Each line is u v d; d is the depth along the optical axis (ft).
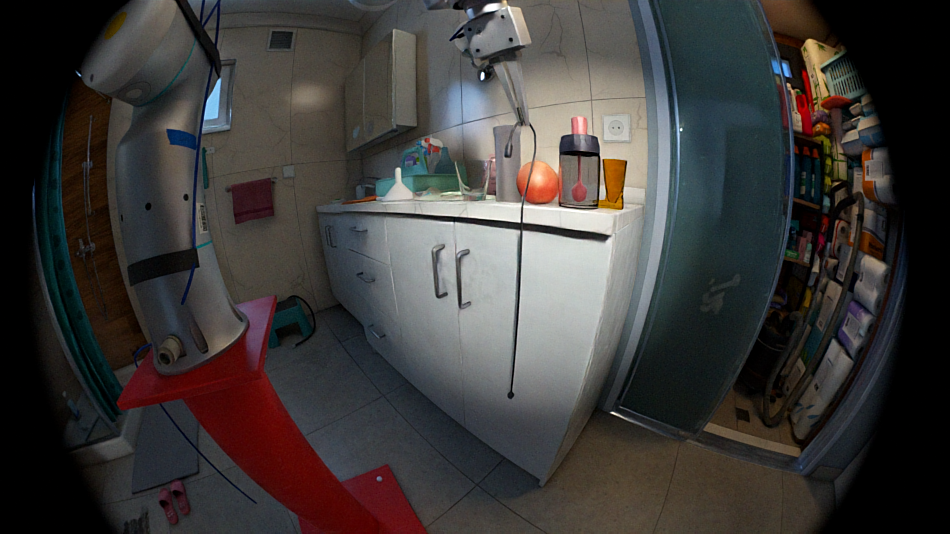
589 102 2.081
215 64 0.449
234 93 3.098
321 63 4.290
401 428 2.867
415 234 2.190
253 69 3.169
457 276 1.734
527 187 1.261
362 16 4.000
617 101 1.875
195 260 0.539
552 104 2.375
